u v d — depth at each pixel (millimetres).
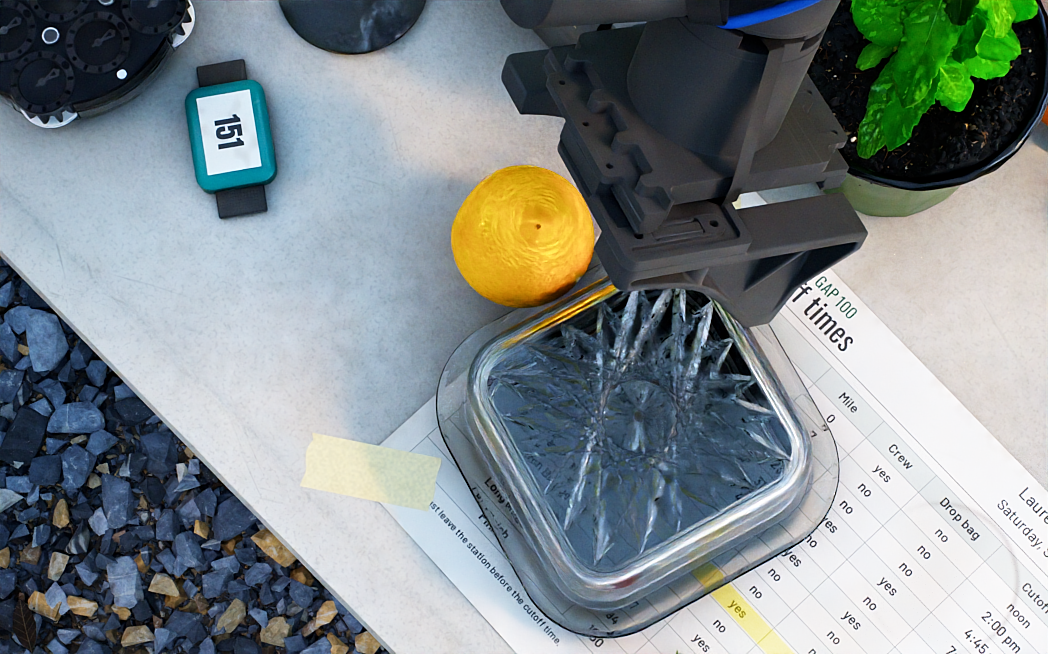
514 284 1009
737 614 1035
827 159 840
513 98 865
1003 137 975
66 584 1790
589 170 824
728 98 806
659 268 817
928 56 880
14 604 1785
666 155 820
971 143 957
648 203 811
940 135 957
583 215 1016
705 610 1035
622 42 851
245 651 1773
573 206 1012
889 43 955
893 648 1031
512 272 1006
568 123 830
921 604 1034
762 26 781
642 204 810
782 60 796
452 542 1043
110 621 1786
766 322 922
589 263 1032
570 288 1028
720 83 801
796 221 851
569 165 833
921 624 1032
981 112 966
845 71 983
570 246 1009
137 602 1787
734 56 792
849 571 1038
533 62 868
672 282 834
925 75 881
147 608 1784
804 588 1037
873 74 983
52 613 1783
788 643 1032
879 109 943
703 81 803
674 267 820
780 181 837
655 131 826
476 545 1043
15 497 1803
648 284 824
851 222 858
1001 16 866
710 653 1031
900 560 1038
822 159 839
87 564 1792
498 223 1002
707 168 821
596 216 822
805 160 837
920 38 884
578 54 841
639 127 825
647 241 816
